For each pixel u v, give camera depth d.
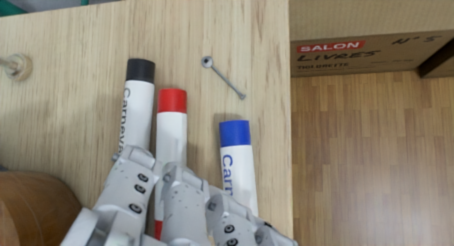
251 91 0.179
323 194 0.887
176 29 0.197
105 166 0.197
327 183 0.888
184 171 0.113
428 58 0.806
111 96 0.203
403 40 0.652
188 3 0.197
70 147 0.206
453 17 0.411
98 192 0.196
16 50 0.229
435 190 0.817
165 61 0.196
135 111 0.178
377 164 0.861
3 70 0.230
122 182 0.083
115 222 0.067
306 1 0.424
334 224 0.870
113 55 0.207
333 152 0.895
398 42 0.663
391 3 0.408
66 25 0.220
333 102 0.913
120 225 0.067
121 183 0.083
